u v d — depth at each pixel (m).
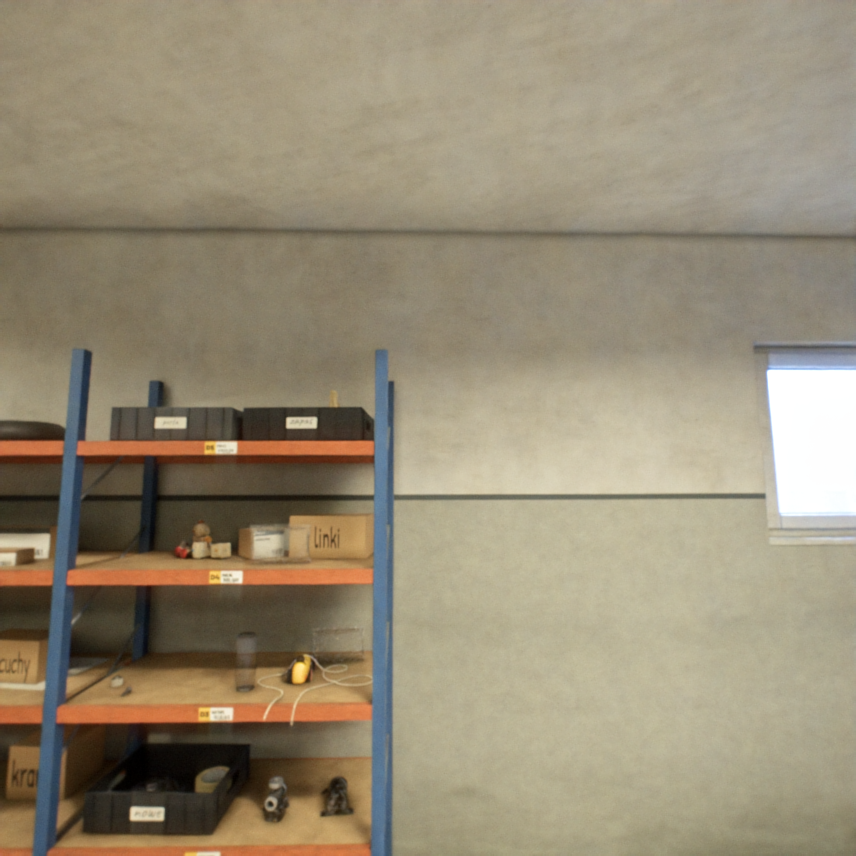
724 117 1.499
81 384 1.537
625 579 2.013
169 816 1.454
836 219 2.067
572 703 1.951
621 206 1.975
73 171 1.743
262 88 1.388
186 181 1.805
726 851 1.899
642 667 1.973
